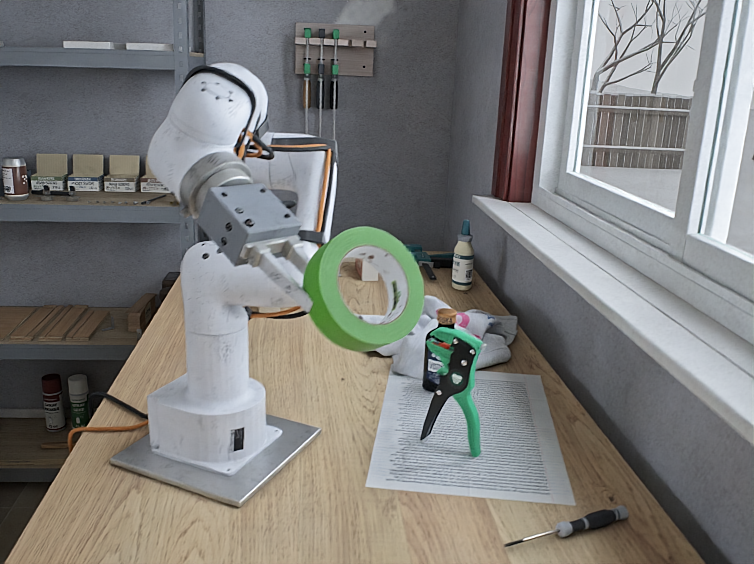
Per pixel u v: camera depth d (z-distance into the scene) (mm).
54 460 2284
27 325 2229
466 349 932
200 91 708
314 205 900
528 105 1632
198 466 896
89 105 2267
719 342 842
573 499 877
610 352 1113
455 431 1034
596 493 892
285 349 1305
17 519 2125
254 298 858
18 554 735
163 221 2042
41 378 2427
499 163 1726
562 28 1540
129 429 994
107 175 2246
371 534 797
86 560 732
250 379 981
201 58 2170
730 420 674
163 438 914
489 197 1749
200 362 883
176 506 831
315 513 831
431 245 2512
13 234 2367
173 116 714
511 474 928
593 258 1208
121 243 2410
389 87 2336
